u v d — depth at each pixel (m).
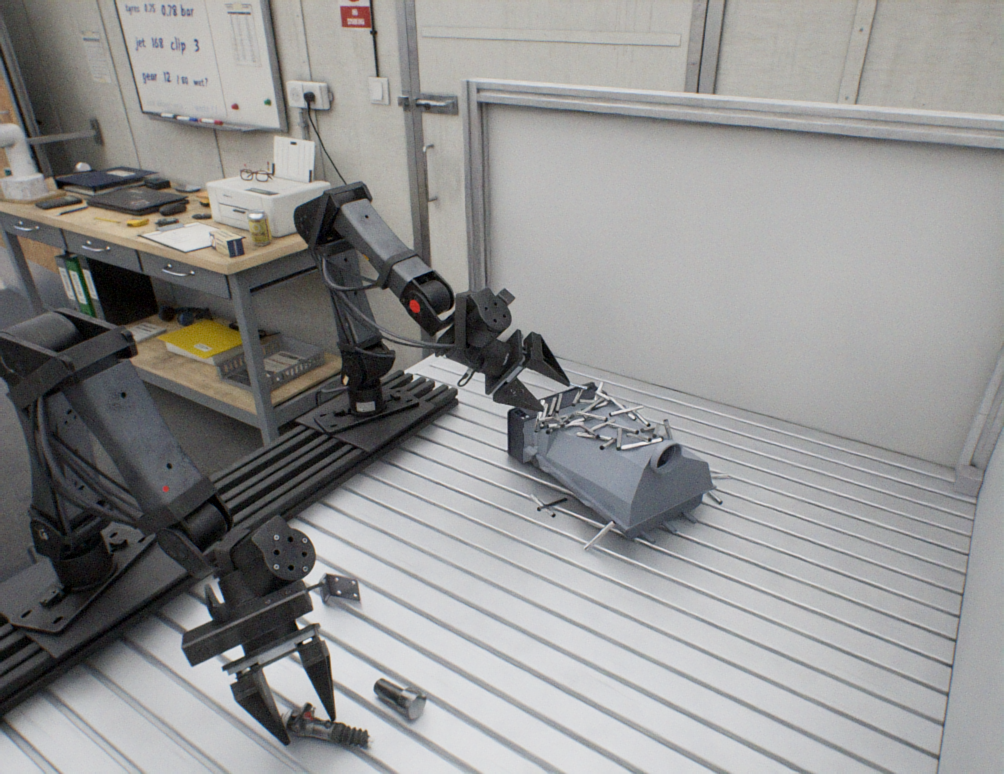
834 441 1.369
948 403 1.252
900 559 1.081
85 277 3.175
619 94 1.298
